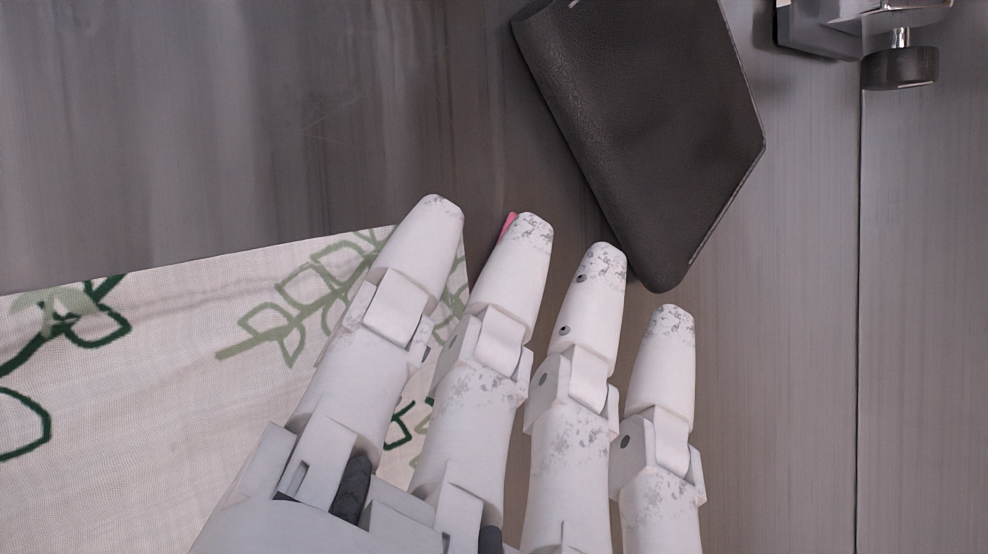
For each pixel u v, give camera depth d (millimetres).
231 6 148
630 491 120
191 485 147
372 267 118
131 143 137
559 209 223
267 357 157
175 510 145
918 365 379
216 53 147
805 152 344
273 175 157
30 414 127
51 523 130
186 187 144
